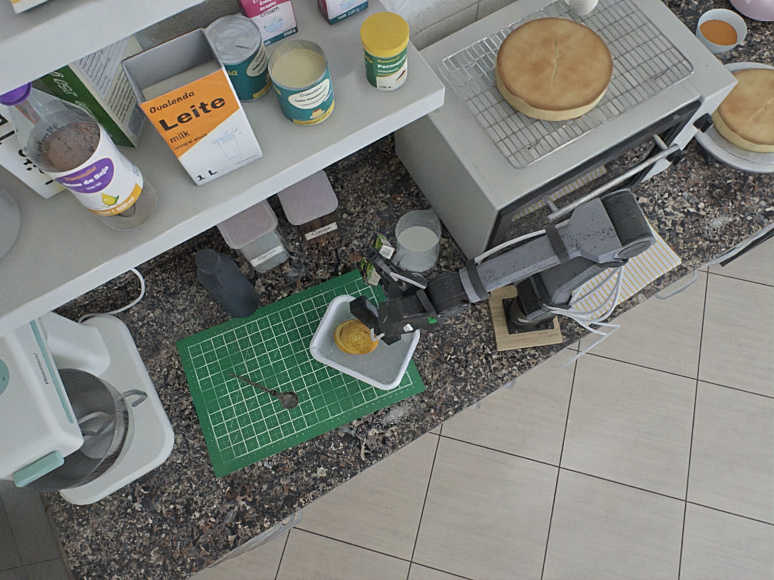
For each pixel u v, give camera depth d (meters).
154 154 0.759
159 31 0.792
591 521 1.902
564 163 0.967
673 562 1.855
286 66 0.720
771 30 1.406
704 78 1.008
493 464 1.971
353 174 1.328
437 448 1.996
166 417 1.149
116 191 0.652
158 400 1.158
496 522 1.913
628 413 2.007
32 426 0.855
